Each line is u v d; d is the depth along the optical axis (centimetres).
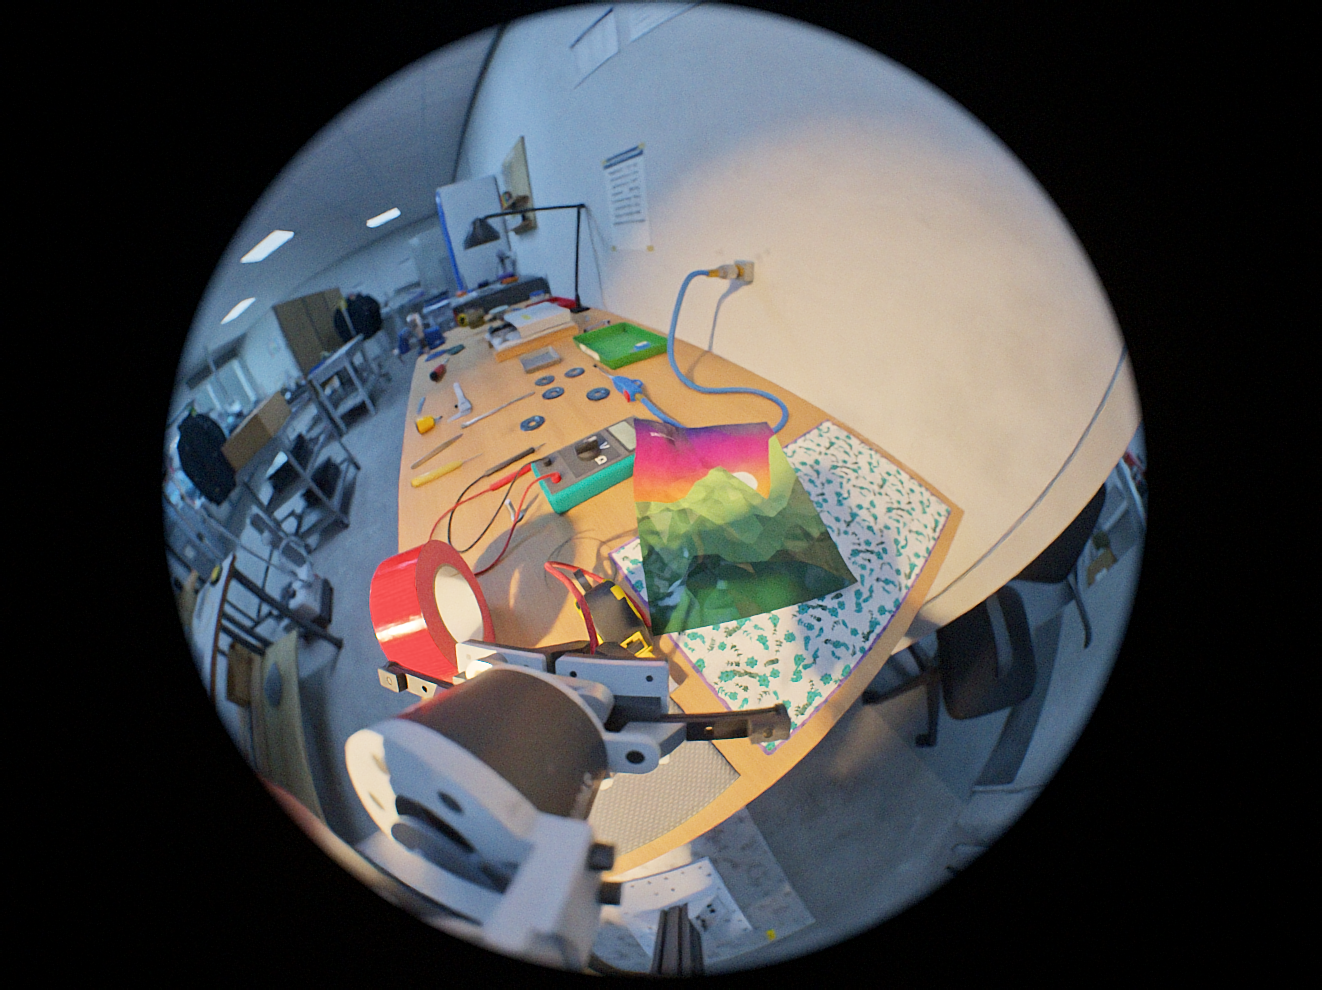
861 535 31.7
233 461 71.8
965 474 31.4
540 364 65.5
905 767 58.8
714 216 45.6
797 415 48.2
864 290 33.0
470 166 158.7
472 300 119.5
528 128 67.0
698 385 52.8
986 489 28.7
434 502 40.4
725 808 15.7
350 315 259.0
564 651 14.7
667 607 28.5
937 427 33.3
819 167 24.9
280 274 160.6
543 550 33.9
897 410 38.3
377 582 17.3
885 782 57.5
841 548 30.9
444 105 68.9
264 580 104.5
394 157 106.6
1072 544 32.3
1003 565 27.2
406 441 53.5
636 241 67.6
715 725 8.6
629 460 38.4
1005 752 37.2
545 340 78.5
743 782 17.1
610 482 38.5
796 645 24.6
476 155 132.0
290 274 192.3
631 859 12.7
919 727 67.8
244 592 106.7
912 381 33.9
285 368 350.9
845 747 71.7
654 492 38.6
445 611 25.5
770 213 36.8
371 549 142.7
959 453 31.3
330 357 223.3
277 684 53.2
